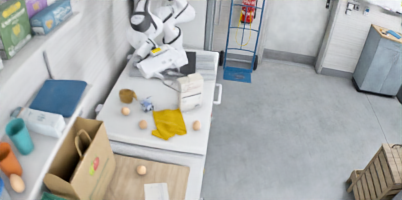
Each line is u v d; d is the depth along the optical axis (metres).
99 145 1.006
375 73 2.822
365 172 1.723
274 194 1.963
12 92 0.756
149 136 1.269
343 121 2.653
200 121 1.368
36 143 0.710
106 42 1.559
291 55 3.451
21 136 0.622
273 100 2.874
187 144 1.246
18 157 0.657
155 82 1.599
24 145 0.644
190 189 1.487
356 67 3.159
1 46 0.512
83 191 0.885
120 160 1.262
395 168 1.376
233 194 1.963
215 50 3.372
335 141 2.420
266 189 2.002
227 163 2.199
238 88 3.003
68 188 0.830
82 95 0.902
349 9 2.690
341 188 1.978
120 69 1.880
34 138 0.724
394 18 2.605
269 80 3.161
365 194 1.636
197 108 1.443
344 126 2.591
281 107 2.790
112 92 1.505
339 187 1.988
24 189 0.577
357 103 2.916
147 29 1.112
